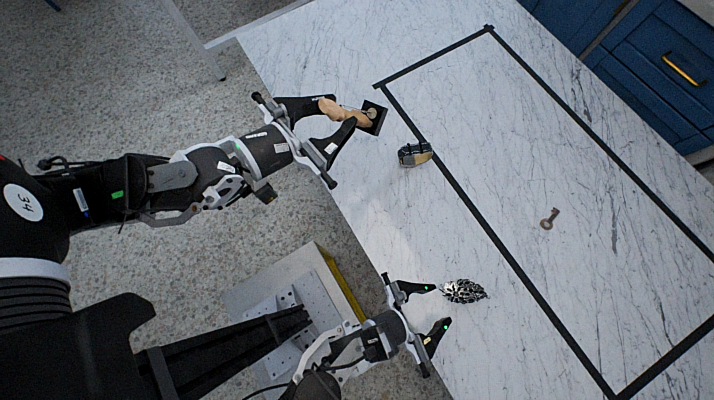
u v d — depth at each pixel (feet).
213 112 5.180
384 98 2.373
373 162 2.194
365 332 1.251
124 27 5.842
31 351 0.488
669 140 2.748
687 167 2.148
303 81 2.437
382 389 3.802
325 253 3.359
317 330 2.592
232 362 1.194
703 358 1.755
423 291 1.718
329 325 2.604
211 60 4.922
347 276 4.258
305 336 2.560
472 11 2.659
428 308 1.865
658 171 2.141
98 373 0.568
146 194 0.994
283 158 1.113
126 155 0.989
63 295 0.626
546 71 2.437
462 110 2.328
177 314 4.124
